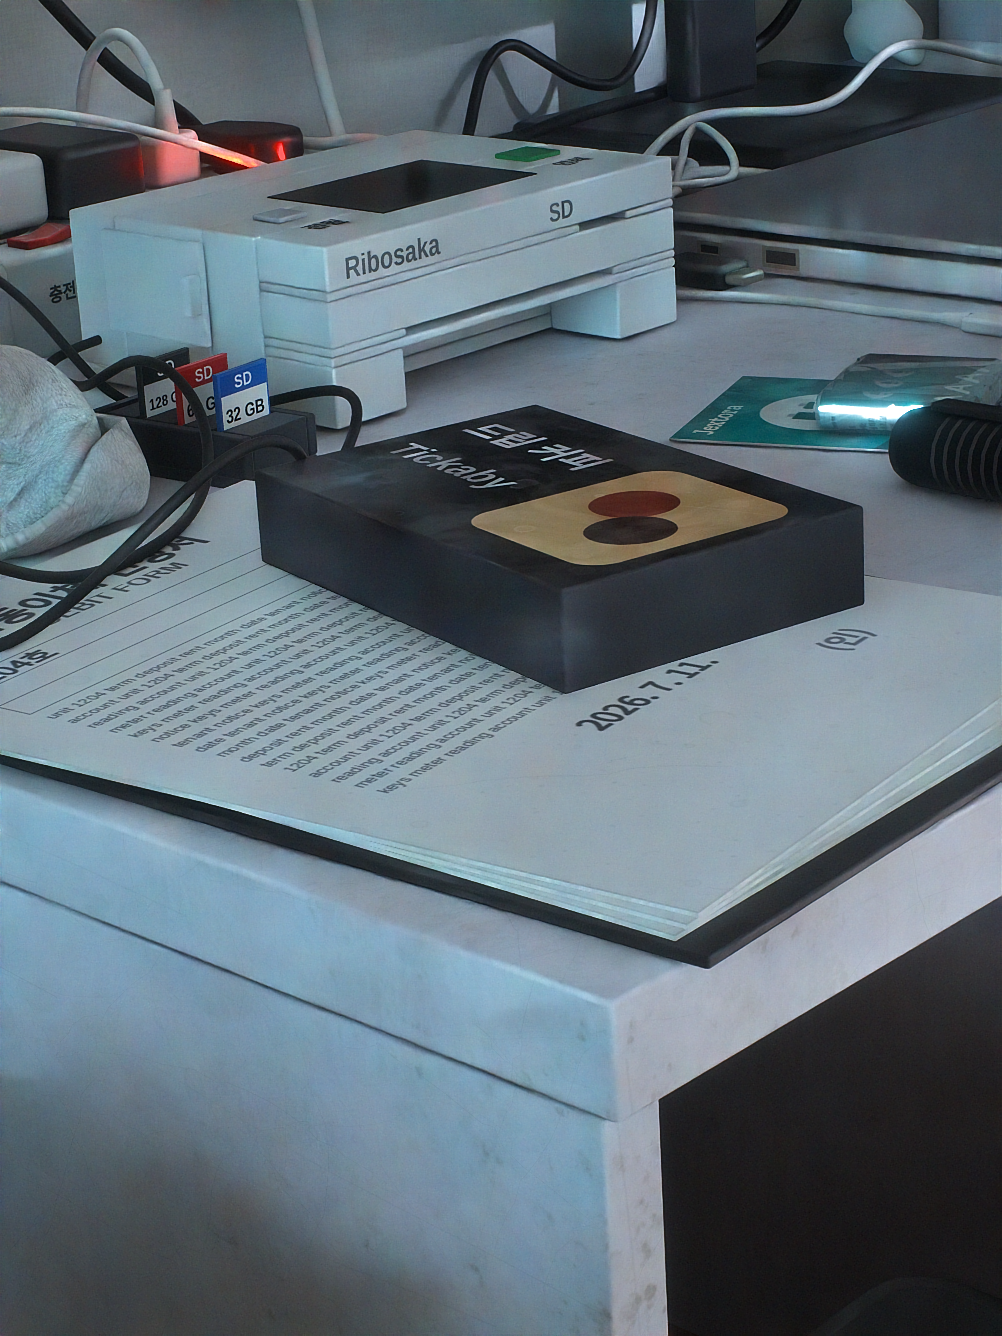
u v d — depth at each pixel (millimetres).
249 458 944
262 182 1100
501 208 1042
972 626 771
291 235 1005
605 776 687
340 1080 661
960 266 1134
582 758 699
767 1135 1539
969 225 1159
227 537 881
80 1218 753
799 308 1143
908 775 681
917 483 905
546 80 1537
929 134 1350
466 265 1035
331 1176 674
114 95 1331
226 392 951
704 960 602
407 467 841
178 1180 717
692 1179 1589
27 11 1287
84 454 911
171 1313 736
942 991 1427
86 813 701
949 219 1172
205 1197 711
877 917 656
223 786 694
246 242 1009
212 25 1365
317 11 1411
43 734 733
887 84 1544
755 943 624
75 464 904
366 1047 651
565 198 1065
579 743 708
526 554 759
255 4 1382
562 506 797
